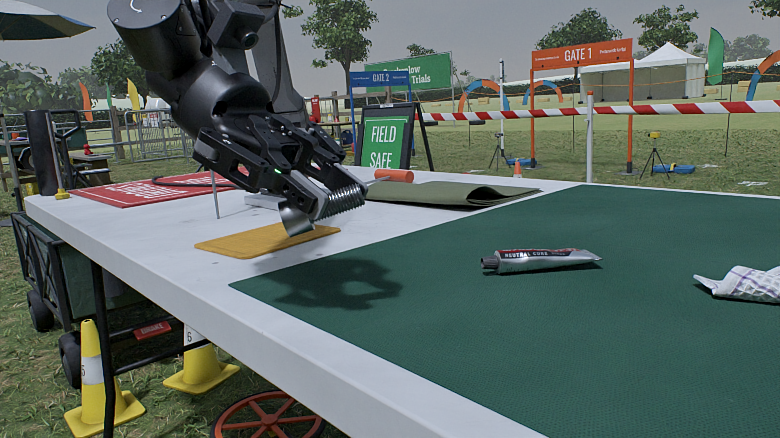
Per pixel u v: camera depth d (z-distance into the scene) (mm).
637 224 685
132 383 1921
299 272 582
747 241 585
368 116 3484
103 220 969
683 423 281
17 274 3440
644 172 5781
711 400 299
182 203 1098
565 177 5703
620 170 5911
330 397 372
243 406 1591
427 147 3276
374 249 653
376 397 330
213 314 510
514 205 854
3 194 7614
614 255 566
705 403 297
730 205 756
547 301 456
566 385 324
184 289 560
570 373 338
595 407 300
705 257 541
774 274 424
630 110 2682
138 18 419
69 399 1839
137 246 755
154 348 2200
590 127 2833
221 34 439
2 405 1829
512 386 327
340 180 453
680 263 528
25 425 1697
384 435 330
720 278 482
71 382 1881
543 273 526
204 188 1261
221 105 447
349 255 635
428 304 467
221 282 569
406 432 313
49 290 2068
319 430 1452
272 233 763
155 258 684
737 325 388
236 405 1579
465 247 636
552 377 334
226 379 1873
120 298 1933
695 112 2467
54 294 1916
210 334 526
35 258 2119
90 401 1659
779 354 344
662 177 5294
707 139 8531
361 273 564
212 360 1896
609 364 345
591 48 5847
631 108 2679
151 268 641
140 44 428
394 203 945
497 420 296
